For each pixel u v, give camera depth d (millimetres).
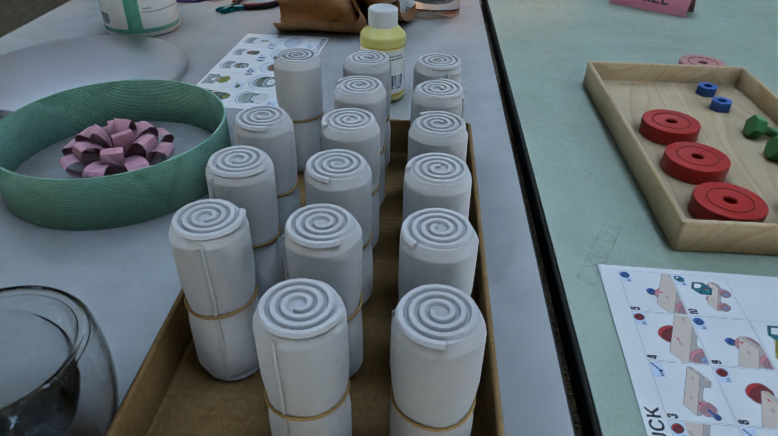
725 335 403
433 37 919
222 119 557
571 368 400
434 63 505
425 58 513
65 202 477
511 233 498
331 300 261
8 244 476
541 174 579
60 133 620
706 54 874
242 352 349
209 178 358
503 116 687
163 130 591
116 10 870
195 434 331
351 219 312
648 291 439
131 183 481
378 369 371
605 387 367
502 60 846
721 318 417
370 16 667
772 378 373
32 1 3701
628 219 518
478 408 348
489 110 700
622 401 358
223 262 308
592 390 365
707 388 366
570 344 405
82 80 733
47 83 724
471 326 249
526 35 934
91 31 922
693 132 614
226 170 353
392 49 673
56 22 958
